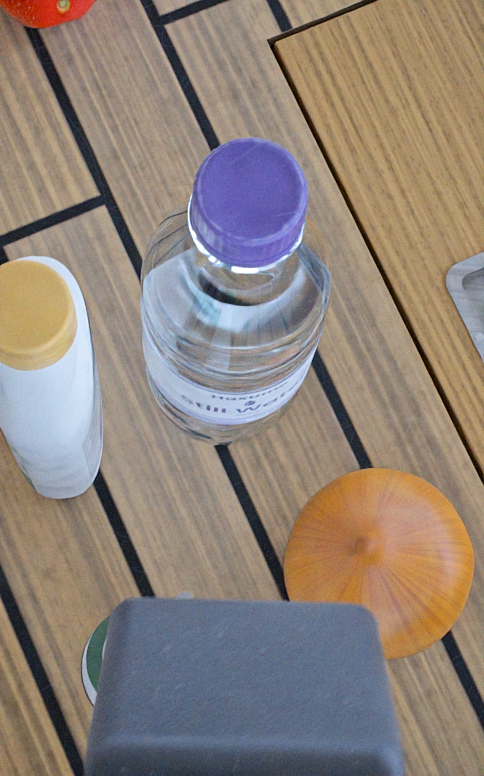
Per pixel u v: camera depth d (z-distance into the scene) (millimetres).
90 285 642
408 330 654
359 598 559
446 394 640
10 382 496
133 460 626
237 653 166
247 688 158
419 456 633
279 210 426
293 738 149
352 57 672
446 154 664
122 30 669
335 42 673
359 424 635
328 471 629
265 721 152
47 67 663
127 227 648
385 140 664
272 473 628
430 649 615
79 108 659
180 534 620
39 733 599
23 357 468
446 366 642
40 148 654
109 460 625
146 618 173
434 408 638
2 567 613
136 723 151
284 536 622
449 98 670
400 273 650
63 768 596
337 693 158
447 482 631
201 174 427
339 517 567
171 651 166
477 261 653
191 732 150
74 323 477
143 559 617
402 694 610
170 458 627
